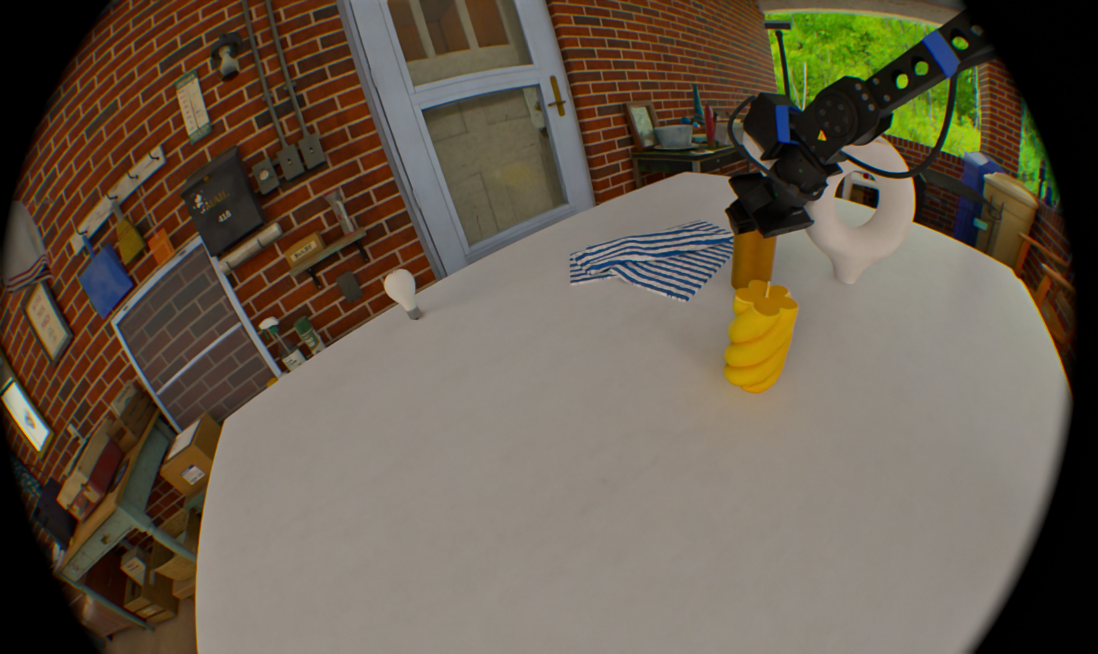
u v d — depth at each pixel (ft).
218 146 2.037
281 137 2.461
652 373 1.153
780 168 0.867
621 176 5.601
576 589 0.631
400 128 3.379
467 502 0.911
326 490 1.033
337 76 2.541
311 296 3.511
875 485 0.506
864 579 0.342
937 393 0.549
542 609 0.603
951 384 0.524
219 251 2.361
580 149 5.020
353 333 2.118
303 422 1.424
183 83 1.301
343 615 0.610
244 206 2.380
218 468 1.239
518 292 1.924
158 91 1.098
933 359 0.645
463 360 1.516
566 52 3.934
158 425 2.255
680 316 1.369
